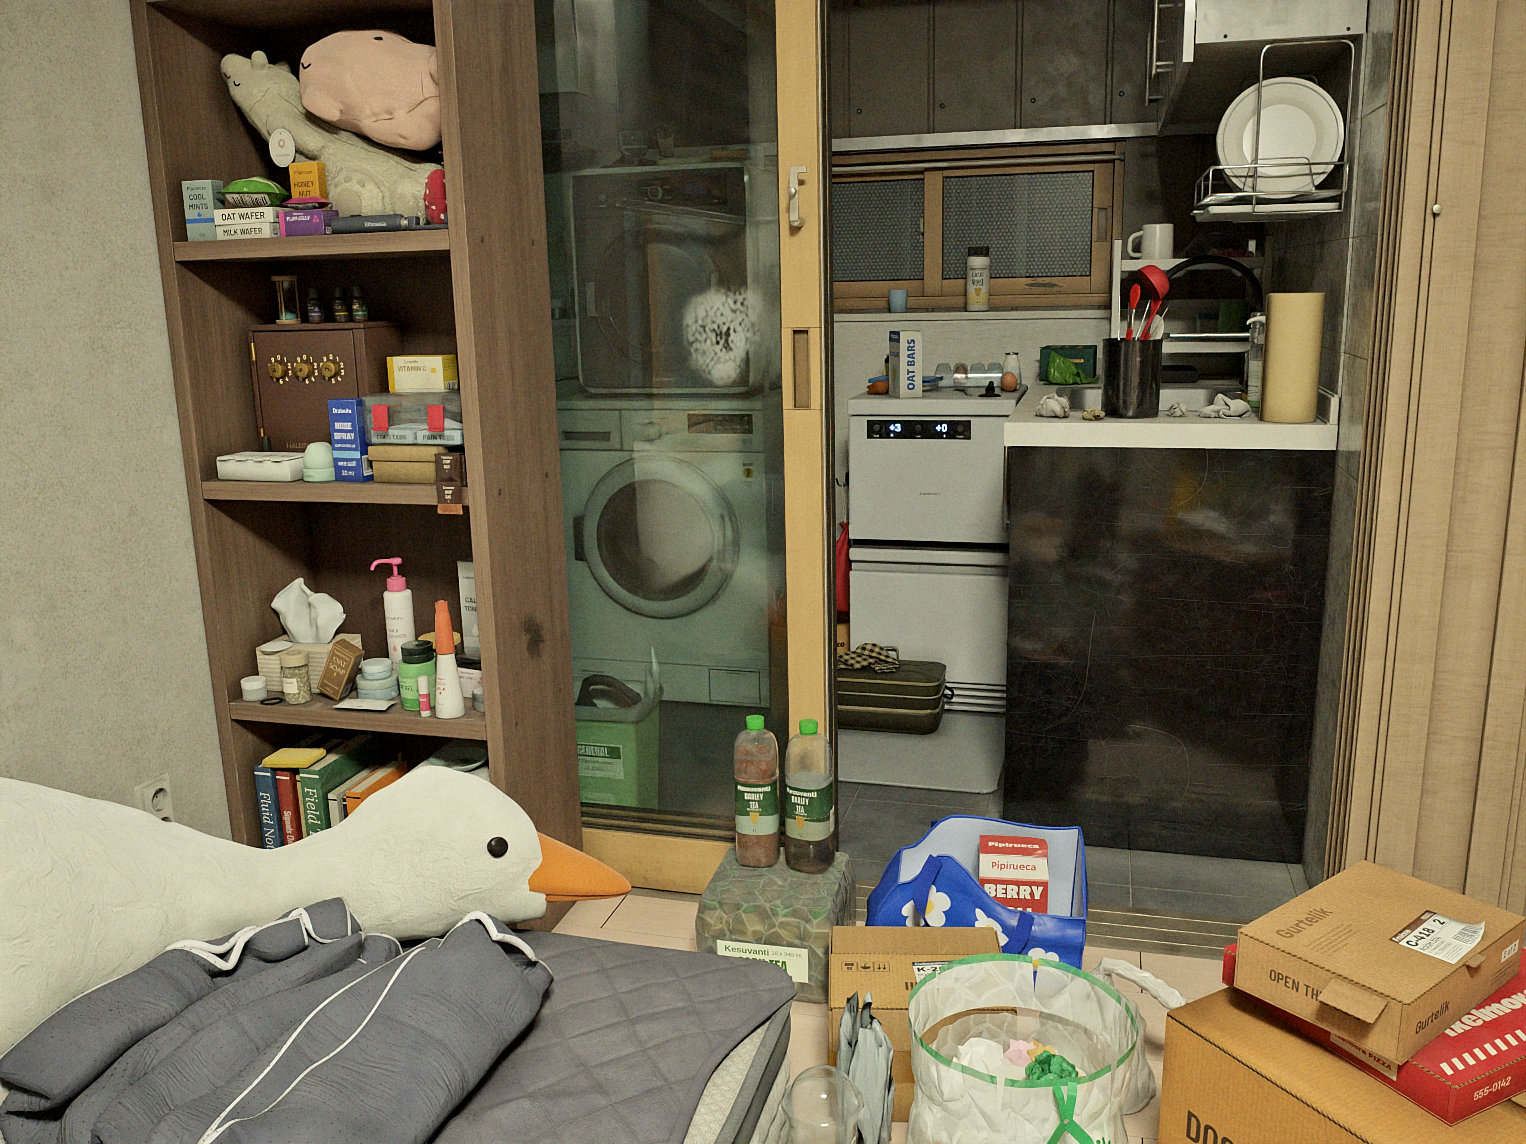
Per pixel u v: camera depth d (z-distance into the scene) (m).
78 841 1.391
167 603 2.095
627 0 3.769
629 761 2.557
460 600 2.243
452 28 1.803
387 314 2.243
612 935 2.245
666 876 2.385
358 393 2.145
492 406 1.970
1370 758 1.963
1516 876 1.942
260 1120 1.148
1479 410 1.813
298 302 2.200
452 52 1.810
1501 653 1.867
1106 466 2.370
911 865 2.139
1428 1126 1.239
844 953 1.832
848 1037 1.615
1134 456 2.352
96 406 1.927
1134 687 2.450
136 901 1.417
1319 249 2.474
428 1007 1.347
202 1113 1.172
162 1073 1.233
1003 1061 1.606
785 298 2.075
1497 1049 1.281
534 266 2.094
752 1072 1.429
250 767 2.251
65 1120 1.188
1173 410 2.419
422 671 2.109
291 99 2.054
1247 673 2.385
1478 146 1.728
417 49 1.960
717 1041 1.473
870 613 3.348
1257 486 2.305
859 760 3.019
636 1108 1.345
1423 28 1.722
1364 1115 1.260
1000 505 3.190
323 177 1.996
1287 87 2.221
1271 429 2.272
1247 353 2.737
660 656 3.434
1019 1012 1.975
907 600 3.312
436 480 1.967
